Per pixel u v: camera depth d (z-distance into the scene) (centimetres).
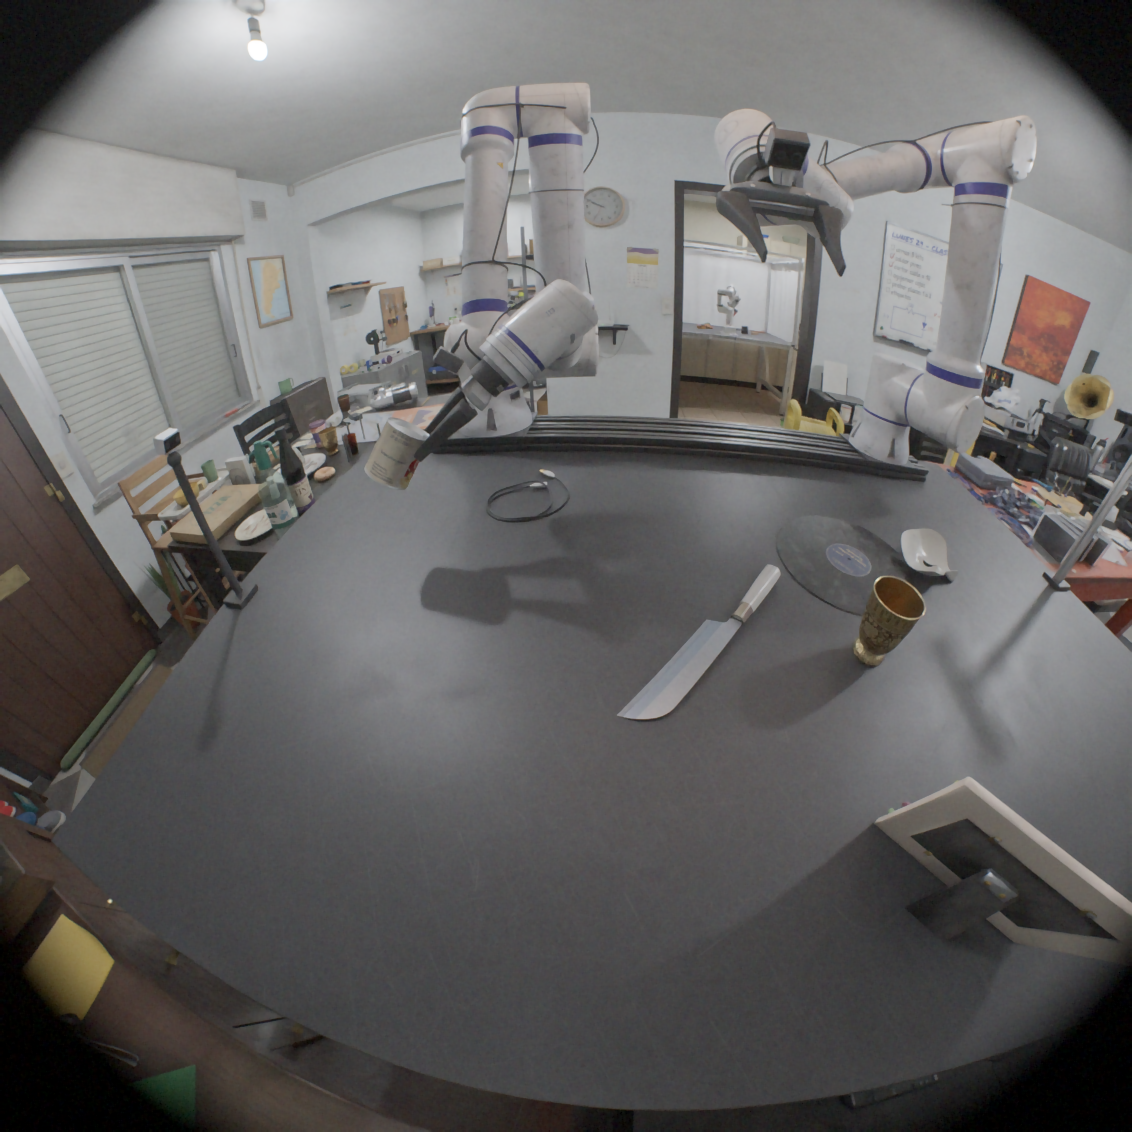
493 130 49.8
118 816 25.5
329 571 67.2
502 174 55.7
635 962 23.0
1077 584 78.0
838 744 38.4
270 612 58.3
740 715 43.6
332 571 67.1
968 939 17.2
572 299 52.4
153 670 140.4
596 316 55.7
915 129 104.9
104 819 24.6
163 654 150.5
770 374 475.6
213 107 77.0
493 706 46.3
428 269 420.7
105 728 107.6
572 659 51.9
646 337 259.5
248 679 46.7
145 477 120.9
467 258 60.7
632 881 29.5
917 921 20.2
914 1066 11.4
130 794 28.2
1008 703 36.1
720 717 43.7
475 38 83.1
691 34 81.0
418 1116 15.0
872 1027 14.5
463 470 96.7
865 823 29.9
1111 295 134.4
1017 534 91.7
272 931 21.6
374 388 237.6
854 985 17.6
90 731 100.5
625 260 227.0
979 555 64.3
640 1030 17.9
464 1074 14.9
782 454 97.3
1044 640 43.0
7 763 64.5
